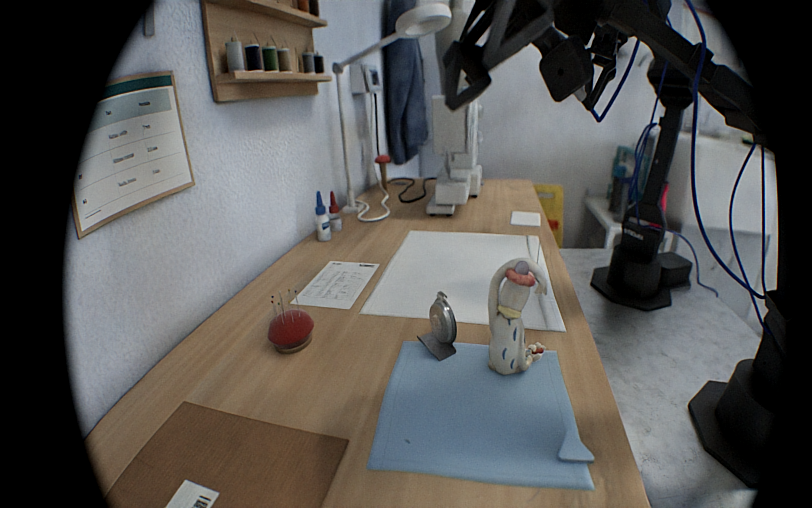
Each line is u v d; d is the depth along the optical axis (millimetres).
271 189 753
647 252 758
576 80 331
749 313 1650
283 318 492
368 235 904
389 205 1144
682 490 389
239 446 352
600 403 395
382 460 343
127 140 396
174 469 323
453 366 460
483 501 305
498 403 403
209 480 316
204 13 496
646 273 748
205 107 541
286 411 401
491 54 243
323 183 996
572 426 369
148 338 462
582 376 436
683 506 371
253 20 614
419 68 1445
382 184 1322
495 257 758
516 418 383
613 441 349
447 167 996
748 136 1663
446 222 976
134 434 361
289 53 690
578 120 1990
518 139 2108
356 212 1080
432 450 352
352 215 1061
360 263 753
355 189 1237
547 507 296
